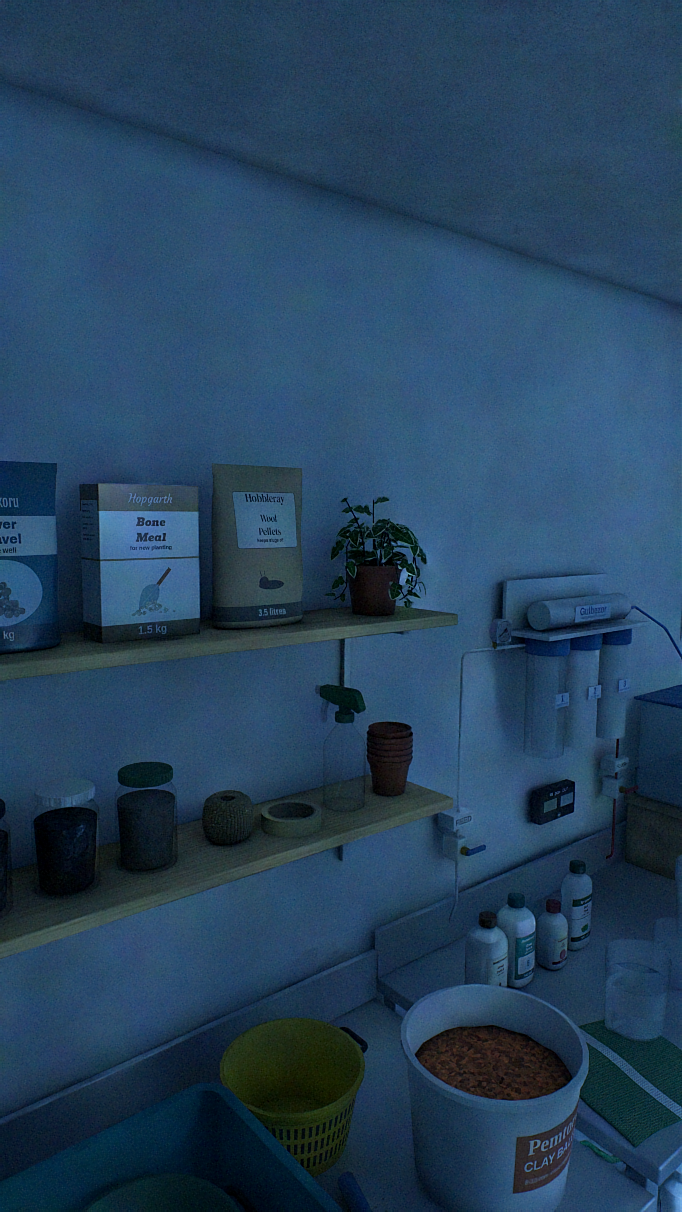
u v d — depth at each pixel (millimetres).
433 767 1727
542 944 1666
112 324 1188
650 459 2163
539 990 1592
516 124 1166
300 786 1497
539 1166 1095
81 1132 1239
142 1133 1075
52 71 1036
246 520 1217
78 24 935
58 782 1120
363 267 1477
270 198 1339
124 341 1202
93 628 1103
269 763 1447
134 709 1268
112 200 1171
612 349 2003
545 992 1585
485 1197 1100
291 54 992
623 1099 1298
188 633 1166
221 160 1275
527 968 1598
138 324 1213
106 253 1172
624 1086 1327
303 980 1547
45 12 913
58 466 1157
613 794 2096
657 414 2164
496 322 1721
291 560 1277
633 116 1140
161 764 1203
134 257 1200
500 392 1751
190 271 1259
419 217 1537
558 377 1875
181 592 1152
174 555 1140
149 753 1292
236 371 1328
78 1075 1266
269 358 1367
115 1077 1268
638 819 2139
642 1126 1241
